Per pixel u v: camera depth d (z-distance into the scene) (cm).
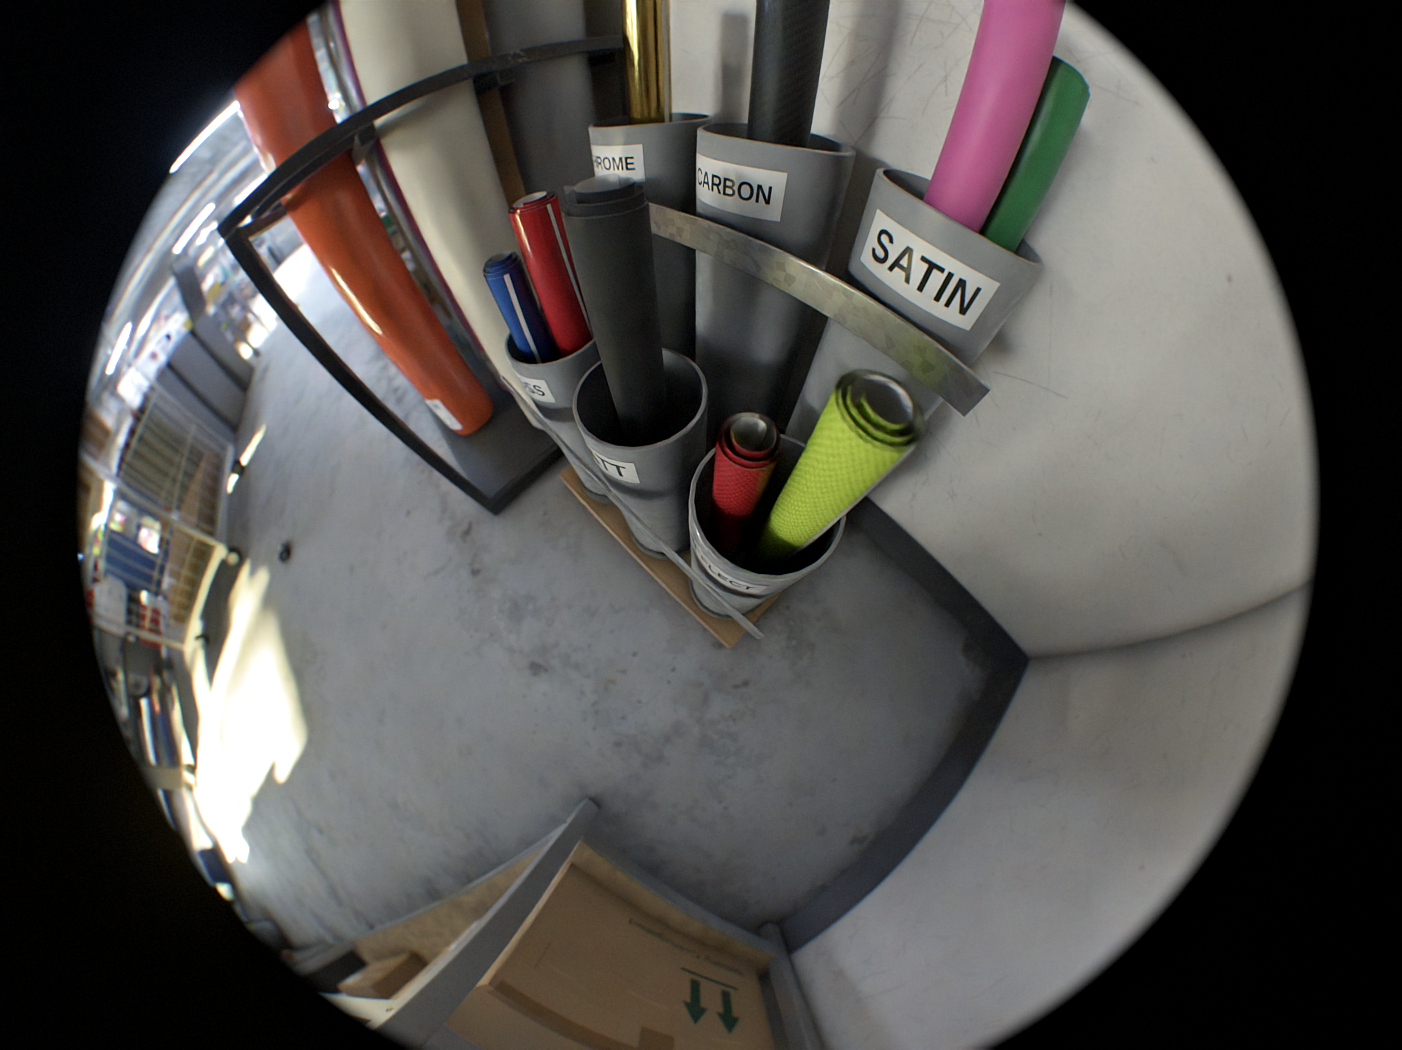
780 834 44.0
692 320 42.9
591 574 63.8
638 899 30.2
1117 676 22.2
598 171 24.1
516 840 41.1
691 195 26.7
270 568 58.3
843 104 16.7
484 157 23.5
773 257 20.3
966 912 13.9
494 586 62.1
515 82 17.4
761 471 20.2
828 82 15.3
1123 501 19.6
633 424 31.3
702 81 21.2
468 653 56.5
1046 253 14.8
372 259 29.2
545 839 35.1
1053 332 19.0
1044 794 21.0
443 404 59.9
